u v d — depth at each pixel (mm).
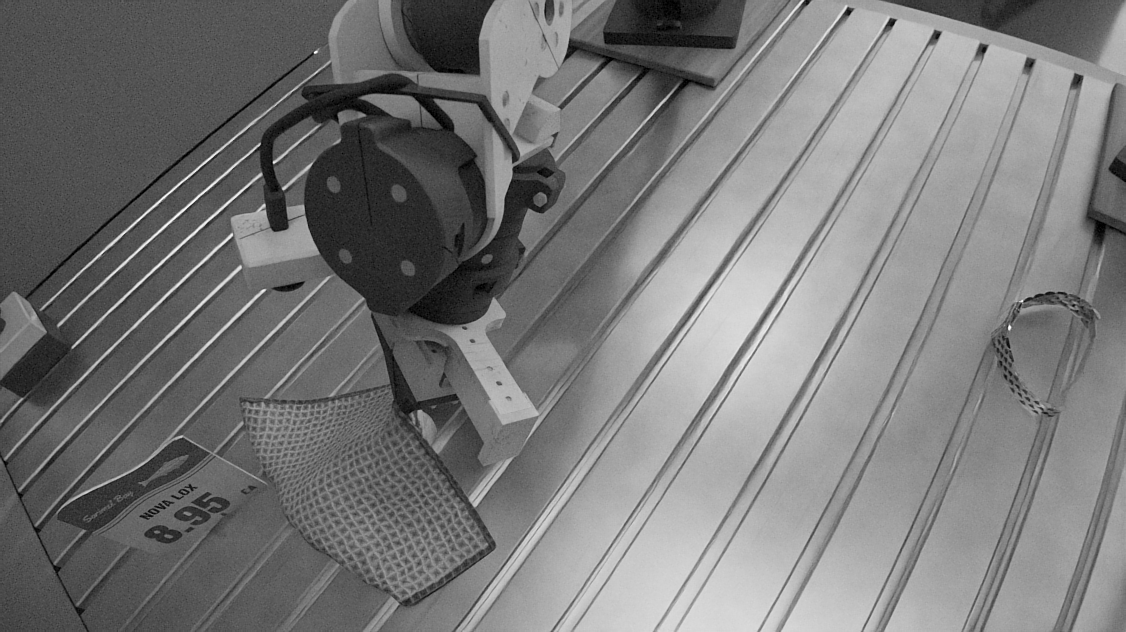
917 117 517
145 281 583
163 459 325
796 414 399
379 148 196
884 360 396
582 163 557
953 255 444
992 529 323
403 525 379
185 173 672
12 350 495
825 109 542
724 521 359
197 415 478
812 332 418
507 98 220
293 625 375
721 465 377
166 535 369
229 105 713
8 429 501
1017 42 558
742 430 387
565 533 370
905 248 442
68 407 502
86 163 606
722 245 475
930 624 303
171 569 398
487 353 301
